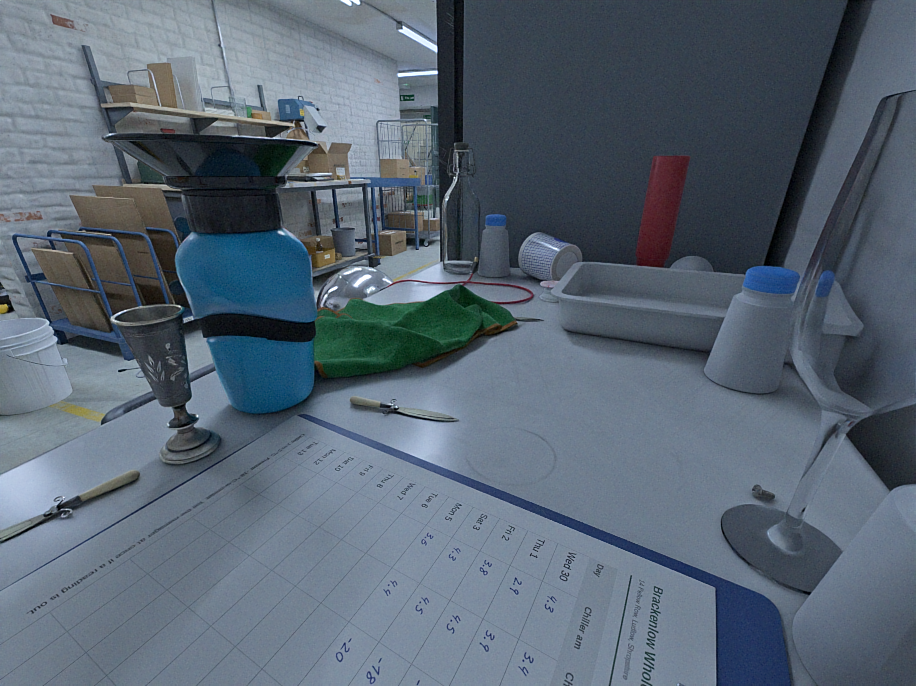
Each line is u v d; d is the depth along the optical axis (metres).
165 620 0.188
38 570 0.210
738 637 0.184
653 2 0.692
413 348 0.421
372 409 0.355
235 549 0.222
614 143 0.785
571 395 0.379
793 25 0.645
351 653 0.175
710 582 0.207
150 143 0.238
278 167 0.283
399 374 0.415
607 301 0.476
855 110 0.604
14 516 0.248
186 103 2.930
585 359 0.450
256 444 0.302
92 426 1.788
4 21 2.226
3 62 2.244
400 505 0.250
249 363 0.321
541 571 0.210
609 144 0.789
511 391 0.385
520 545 0.224
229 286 0.289
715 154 0.736
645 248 0.685
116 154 2.742
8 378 1.809
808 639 0.175
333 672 0.169
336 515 0.243
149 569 0.211
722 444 0.314
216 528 0.234
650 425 0.336
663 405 0.365
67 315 2.467
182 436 0.294
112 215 2.422
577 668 0.171
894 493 0.156
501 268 0.771
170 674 0.168
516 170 0.867
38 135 2.405
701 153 0.743
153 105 2.656
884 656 0.149
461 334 0.480
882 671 0.150
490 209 0.917
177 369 0.273
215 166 0.257
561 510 0.253
